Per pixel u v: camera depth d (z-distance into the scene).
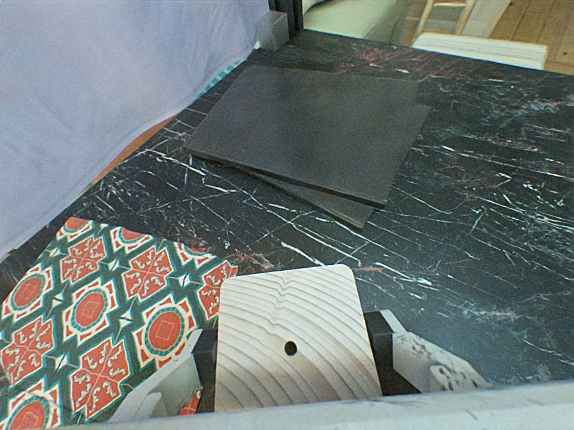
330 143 0.214
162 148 0.278
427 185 0.197
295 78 0.273
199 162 0.256
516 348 0.136
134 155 0.280
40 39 0.193
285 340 0.096
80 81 0.227
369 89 0.242
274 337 0.098
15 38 0.183
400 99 0.227
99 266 0.207
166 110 0.298
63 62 0.211
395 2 1.025
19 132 0.204
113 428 0.060
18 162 0.210
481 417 0.051
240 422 0.057
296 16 0.345
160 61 0.259
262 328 0.100
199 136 0.249
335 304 0.100
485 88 0.241
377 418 0.054
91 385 0.160
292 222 0.200
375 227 0.186
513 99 0.228
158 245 0.208
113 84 0.247
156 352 0.164
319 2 1.071
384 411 0.055
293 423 0.055
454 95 0.243
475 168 0.197
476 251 0.165
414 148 0.218
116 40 0.223
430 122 0.230
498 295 0.150
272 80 0.279
